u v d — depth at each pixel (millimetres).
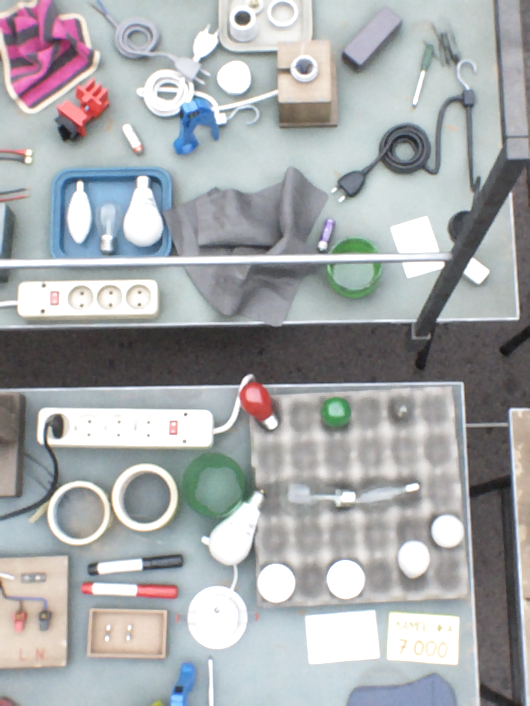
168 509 1476
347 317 1580
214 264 1191
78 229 1577
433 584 1466
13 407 1516
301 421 1545
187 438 1504
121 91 1661
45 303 1555
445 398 1522
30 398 1559
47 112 1655
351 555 1475
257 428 1516
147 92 1640
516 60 897
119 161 1636
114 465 1537
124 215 1615
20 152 1635
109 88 1662
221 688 1471
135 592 1483
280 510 1500
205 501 1525
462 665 1474
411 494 1519
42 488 1531
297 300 1587
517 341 2203
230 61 1670
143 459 1539
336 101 1643
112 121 1650
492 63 1665
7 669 1479
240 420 1549
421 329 1518
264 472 1507
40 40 1644
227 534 1457
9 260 1192
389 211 1615
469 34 1675
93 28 1684
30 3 1689
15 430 1496
